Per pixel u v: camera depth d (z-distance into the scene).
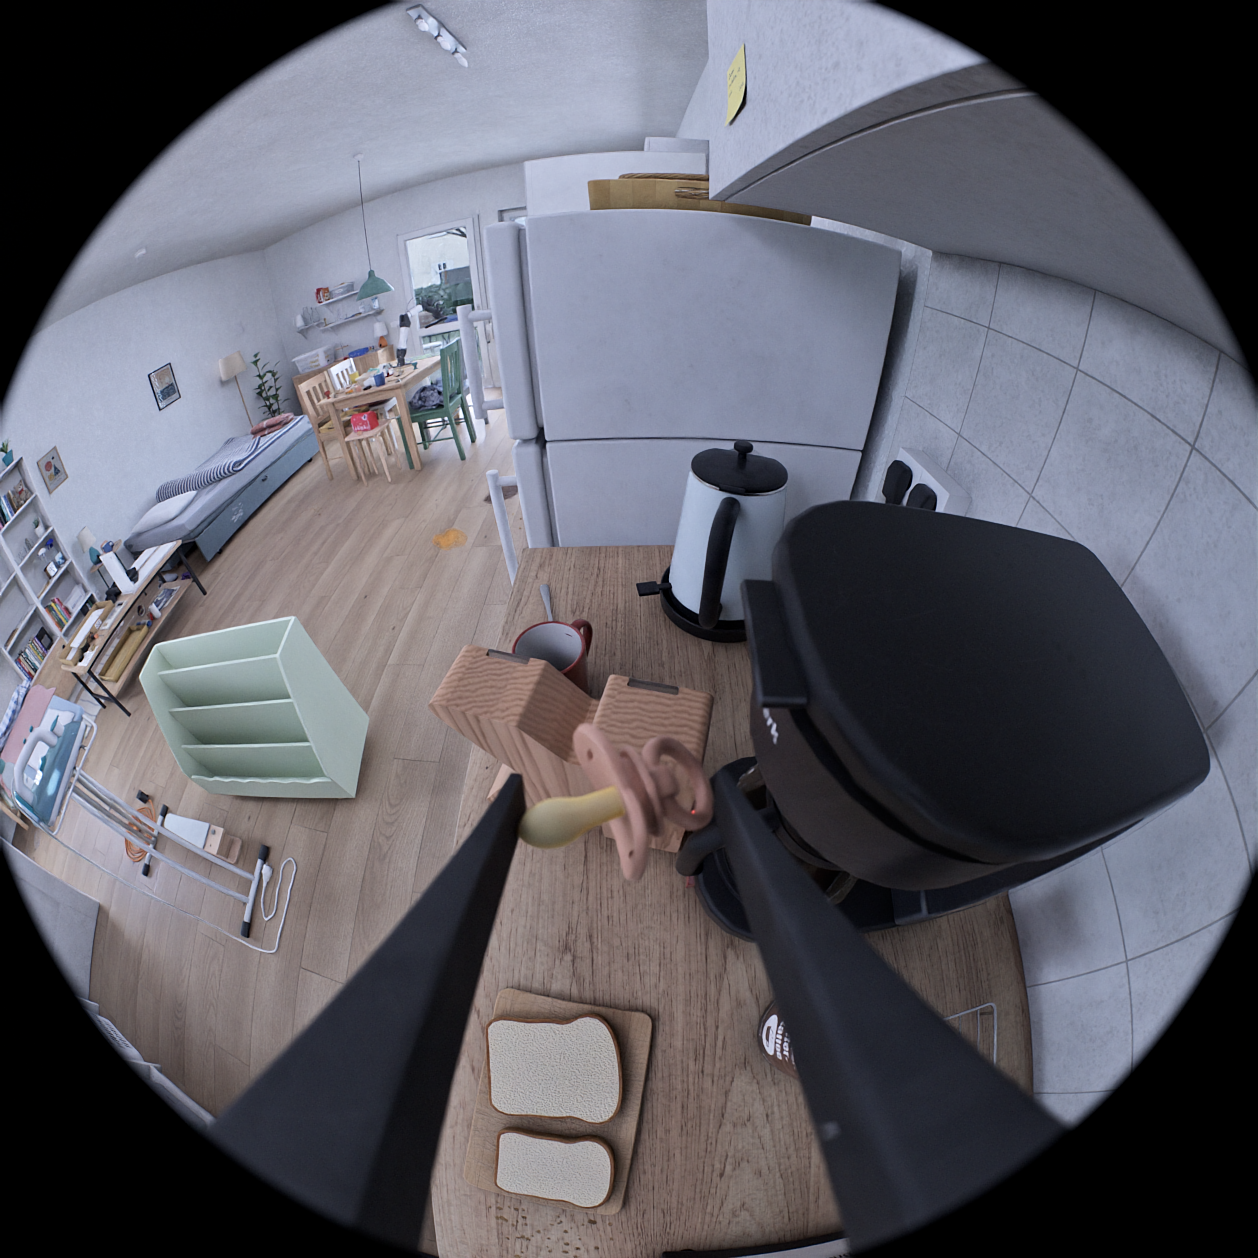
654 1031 0.274
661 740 0.132
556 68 0.965
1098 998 0.129
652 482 0.700
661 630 0.608
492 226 0.399
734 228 0.408
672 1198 0.142
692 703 0.286
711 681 0.546
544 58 0.840
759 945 0.072
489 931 0.075
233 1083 0.420
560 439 0.643
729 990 0.299
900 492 0.516
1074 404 0.235
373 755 1.424
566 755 0.296
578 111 1.615
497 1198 0.131
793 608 0.154
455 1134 0.182
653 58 0.899
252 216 1.633
